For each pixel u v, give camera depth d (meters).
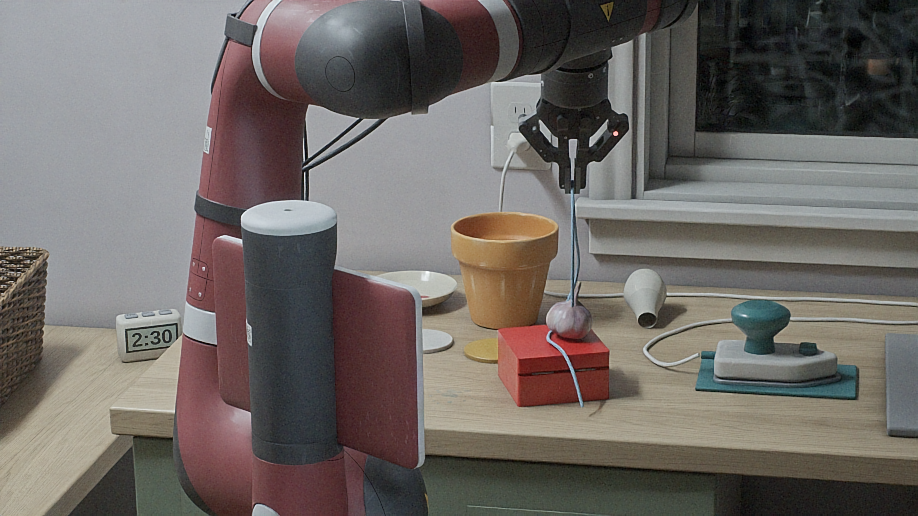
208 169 1.901
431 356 2.534
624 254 2.795
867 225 2.690
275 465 1.739
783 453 2.232
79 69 2.884
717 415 2.330
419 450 1.700
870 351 2.533
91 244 2.961
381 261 2.881
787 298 2.727
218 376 1.911
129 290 2.971
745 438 2.262
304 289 1.692
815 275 2.765
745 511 2.886
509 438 2.290
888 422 2.274
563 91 2.200
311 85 1.797
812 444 2.243
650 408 2.354
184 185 2.905
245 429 1.880
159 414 2.367
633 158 2.766
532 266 2.584
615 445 2.268
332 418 1.742
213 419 1.903
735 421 2.311
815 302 2.723
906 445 2.237
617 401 2.376
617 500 2.300
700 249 2.772
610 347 2.558
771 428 2.290
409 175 2.835
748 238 2.754
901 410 2.306
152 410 2.369
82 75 2.886
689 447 2.252
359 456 1.816
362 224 2.870
